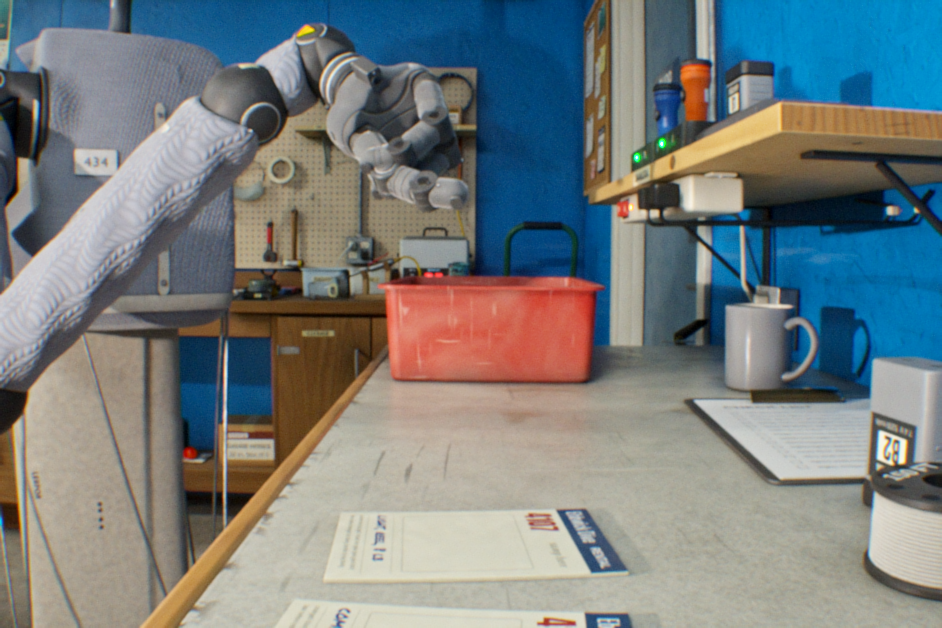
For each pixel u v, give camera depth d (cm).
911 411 43.2
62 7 328.7
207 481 307.0
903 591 34.2
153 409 147.1
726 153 60.4
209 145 75.8
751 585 36.3
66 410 137.0
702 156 65.9
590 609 34.2
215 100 76.3
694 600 34.9
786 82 118.4
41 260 76.7
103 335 140.7
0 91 110.8
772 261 125.4
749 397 86.3
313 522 45.3
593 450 63.3
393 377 96.6
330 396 278.4
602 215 292.4
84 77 119.9
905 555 34.5
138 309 122.5
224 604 33.7
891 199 87.4
